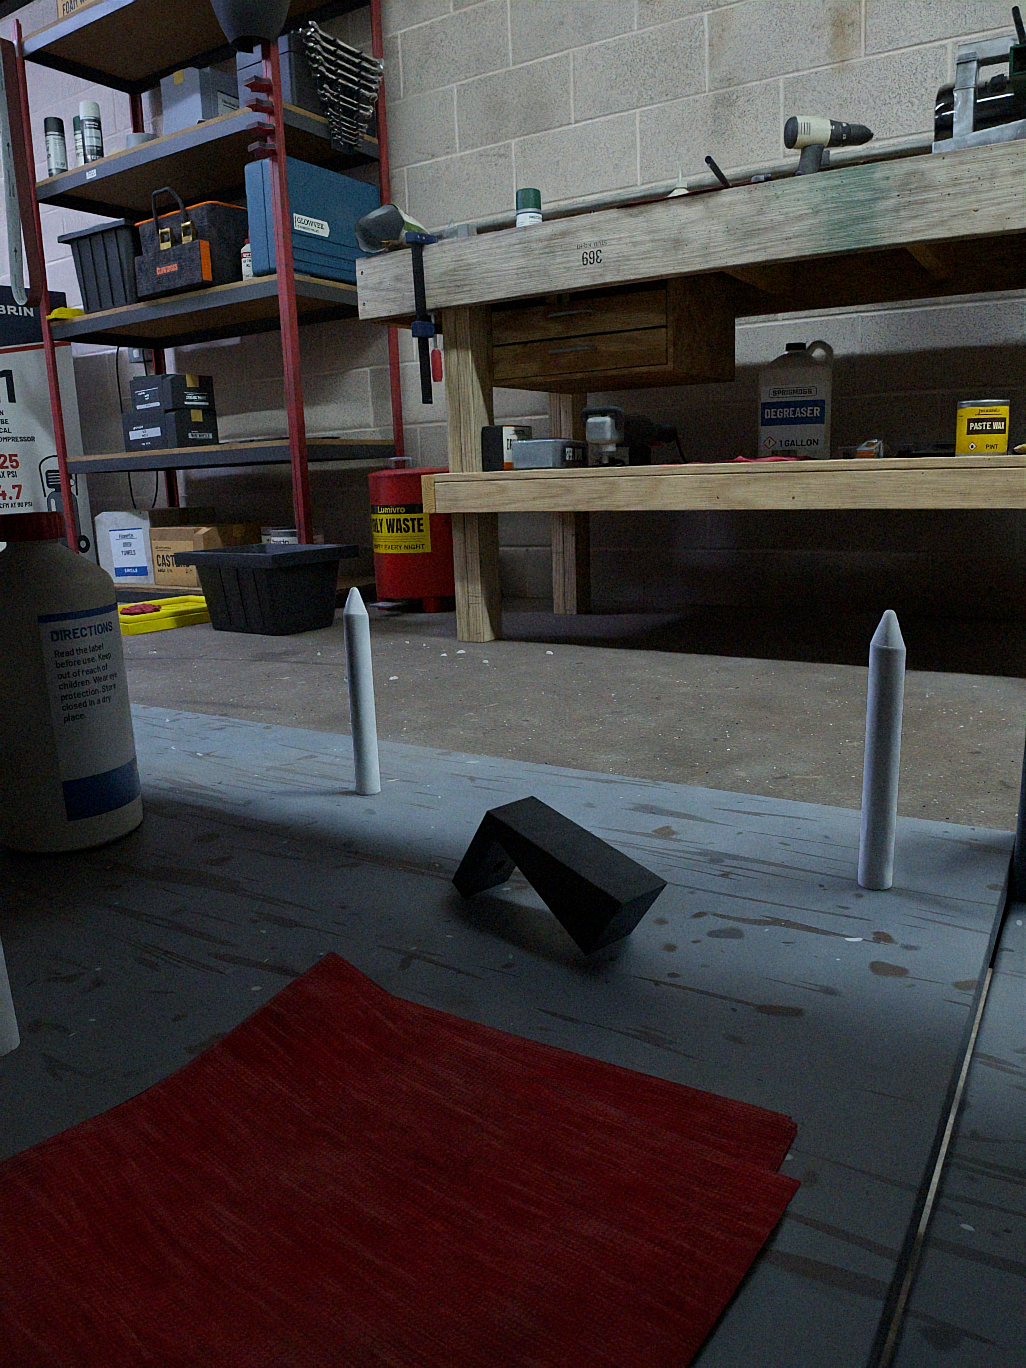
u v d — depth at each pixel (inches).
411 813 20.23
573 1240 8.38
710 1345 7.56
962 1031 11.71
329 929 15.12
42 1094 11.10
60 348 147.07
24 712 17.66
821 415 86.67
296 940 14.79
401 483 108.19
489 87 110.92
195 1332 7.46
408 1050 11.28
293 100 104.97
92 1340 6.92
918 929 14.34
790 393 86.96
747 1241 8.25
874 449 68.34
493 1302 7.77
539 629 97.30
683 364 79.89
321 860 17.89
